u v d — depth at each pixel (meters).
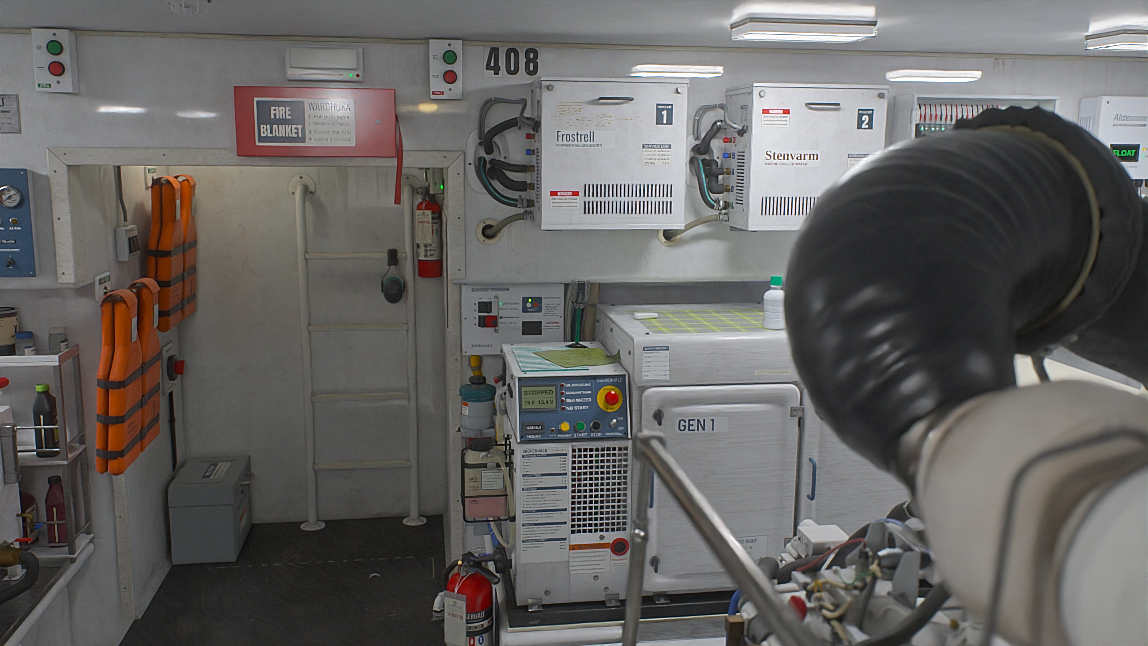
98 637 3.431
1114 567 0.786
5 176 2.775
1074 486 0.913
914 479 1.116
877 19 2.392
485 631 2.797
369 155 2.893
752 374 2.752
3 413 2.953
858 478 2.833
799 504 2.836
